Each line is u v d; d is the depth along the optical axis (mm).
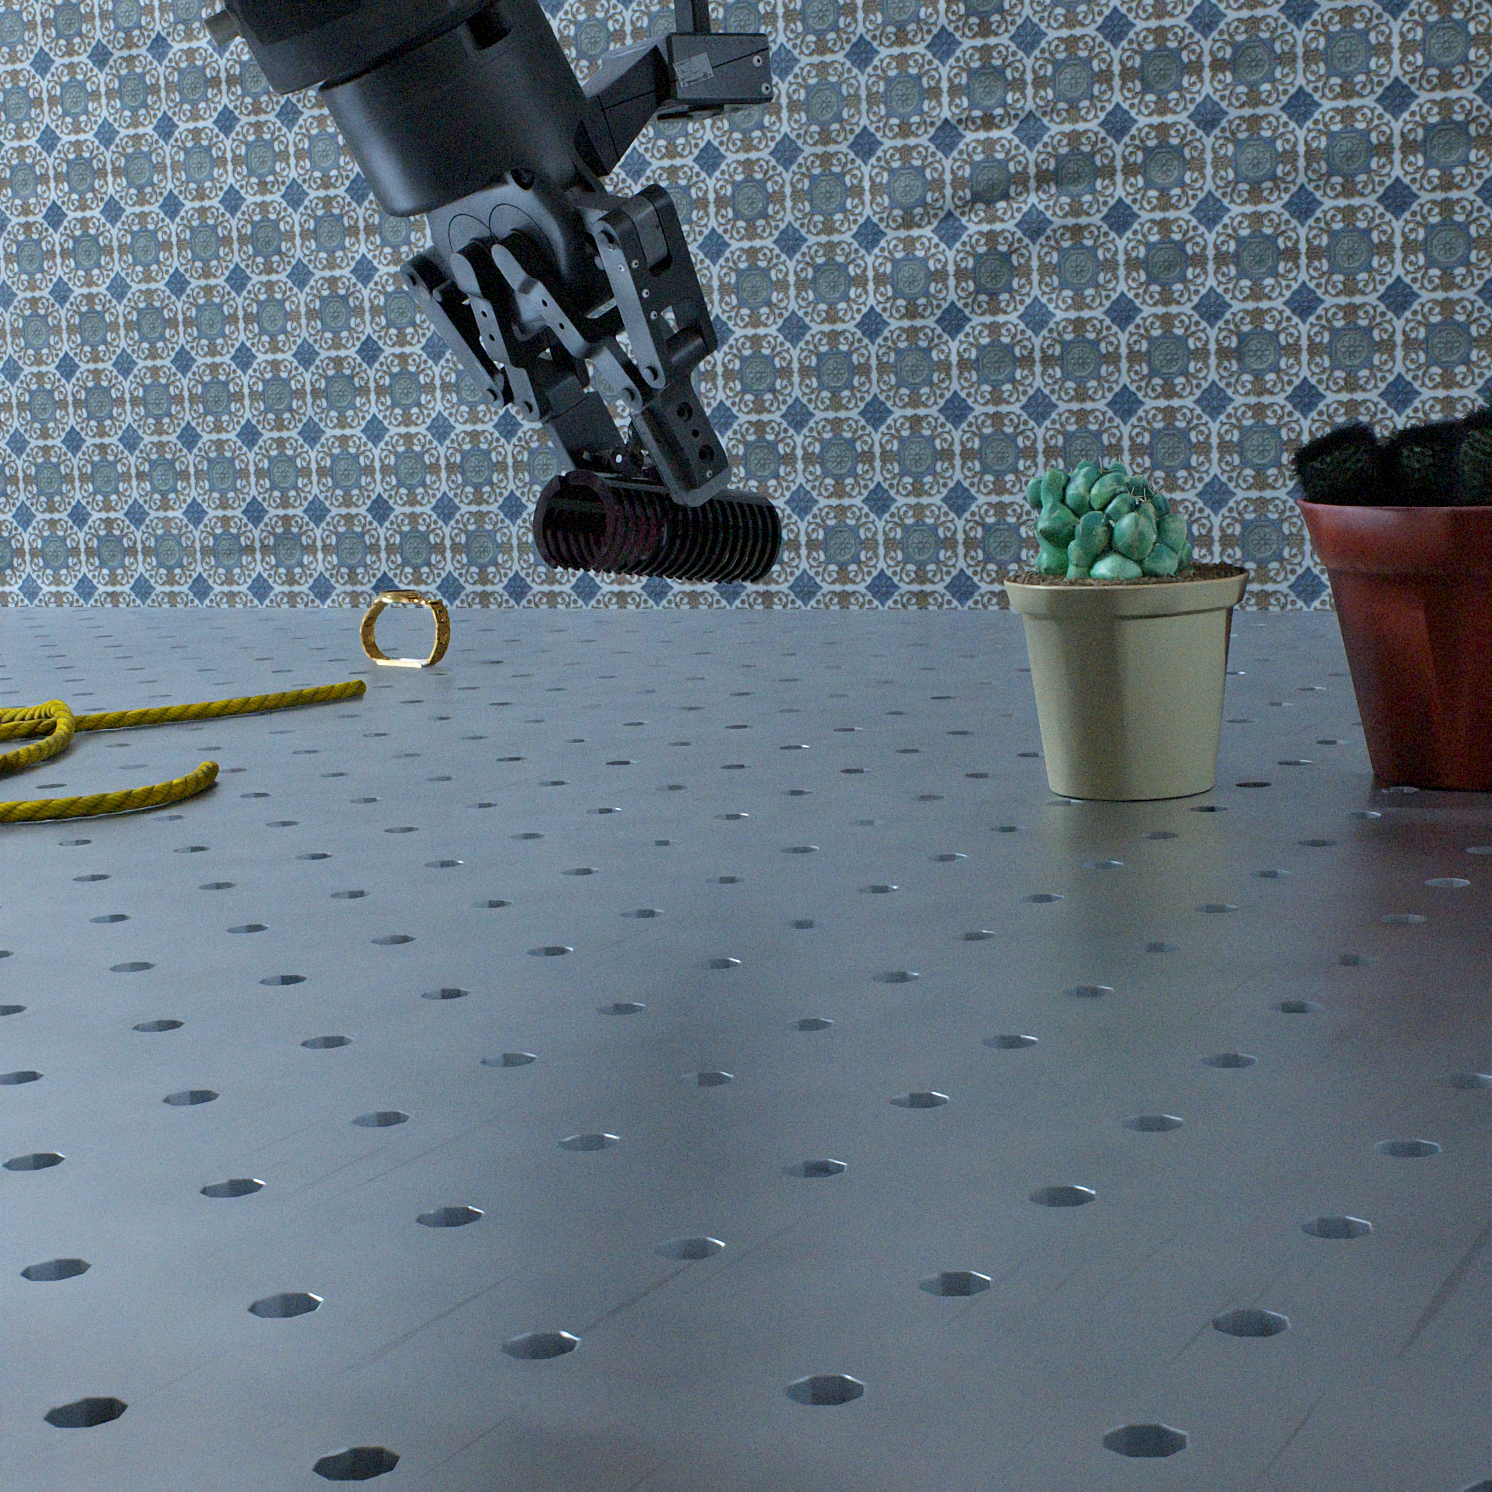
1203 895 754
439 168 825
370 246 1764
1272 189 1476
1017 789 948
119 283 1868
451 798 988
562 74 839
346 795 1007
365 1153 543
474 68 816
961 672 1295
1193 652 903
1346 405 1475
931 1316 437
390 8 794
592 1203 504
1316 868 784
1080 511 920
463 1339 436
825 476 1632
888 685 1259
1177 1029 610
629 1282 460
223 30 824
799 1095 571
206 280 1832
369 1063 614
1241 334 1497
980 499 1586
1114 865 809
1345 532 898
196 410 1853
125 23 1831
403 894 811
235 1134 561
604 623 1624
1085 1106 552
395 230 1753
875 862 826
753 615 1629
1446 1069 567
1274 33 1463
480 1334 438
